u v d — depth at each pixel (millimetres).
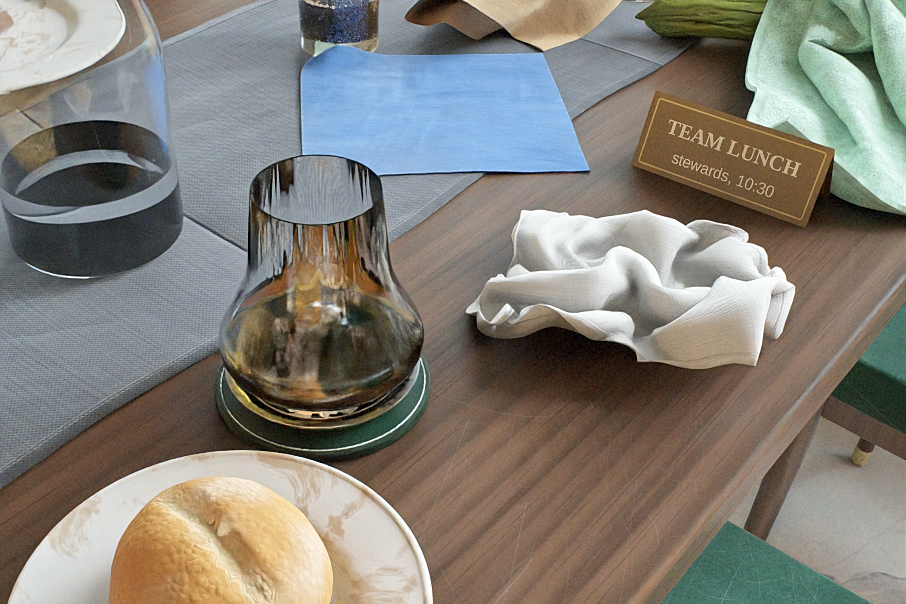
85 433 539
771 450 558
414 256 662
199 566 406
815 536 1488
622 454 541
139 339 592
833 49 849
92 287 626
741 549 856
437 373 582
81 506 479
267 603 408
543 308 578
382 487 519
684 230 647
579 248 652
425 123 781
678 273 650
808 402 582
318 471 502
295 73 836
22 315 605
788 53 859
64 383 564
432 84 827
